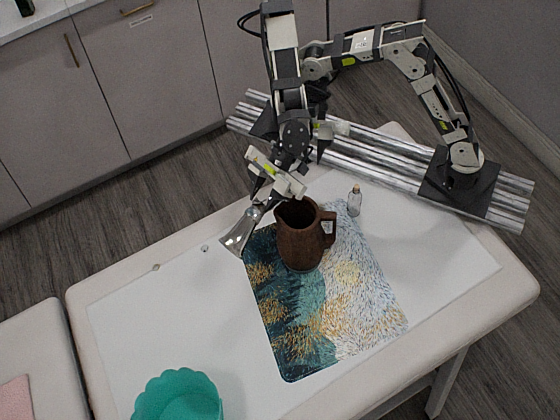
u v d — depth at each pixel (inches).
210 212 95.52
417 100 106.88
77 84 83.53
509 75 95.26
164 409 47.02
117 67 85.10
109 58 83.41
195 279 54.45
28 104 81.49
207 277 54.45
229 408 46.65
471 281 51.49
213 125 106.73
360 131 62.55
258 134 63.50
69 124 87.40
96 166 95.62
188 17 85.64
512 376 74.06
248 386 47.60
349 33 48.65
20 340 52.29
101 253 92.57
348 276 52.95
